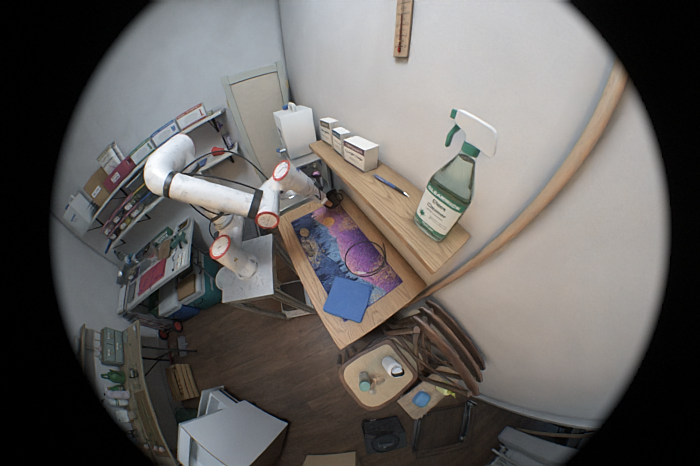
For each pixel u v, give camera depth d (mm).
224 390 734
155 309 811
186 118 521
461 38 120
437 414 713
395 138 428
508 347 320
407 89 293
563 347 132
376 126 465
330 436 637
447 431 593
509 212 242
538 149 140
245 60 565
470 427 561
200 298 1048
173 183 226
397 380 644
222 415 382
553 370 143
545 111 97
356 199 905
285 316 1166
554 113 86
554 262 170
